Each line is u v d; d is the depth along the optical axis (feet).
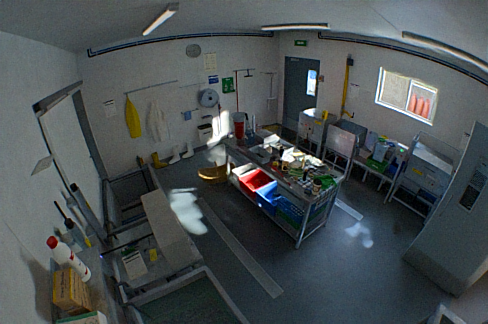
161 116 12.240
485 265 2.588
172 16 5.676
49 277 1.695
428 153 7.052
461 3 0.773
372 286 5.827
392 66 8.315
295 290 6.304
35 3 0.996
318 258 7.375
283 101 17.146
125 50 9.023
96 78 8.758
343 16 5.177
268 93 16.626
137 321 3.179
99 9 2.724
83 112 8.757
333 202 7.835
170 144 13.633
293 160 8.218
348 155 11.082
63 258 1.617
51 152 3.299
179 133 13.673
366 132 11.088
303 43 12.704
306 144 15.764
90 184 5.828
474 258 3.137
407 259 6.234
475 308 2.450
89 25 3.598
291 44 13.808
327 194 6.671
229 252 7.924
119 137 11.207
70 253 1.743
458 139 6.138
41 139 2.927
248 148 8.510
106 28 4.734
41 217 2.204
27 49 2.044
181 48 10.918
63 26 2.648
